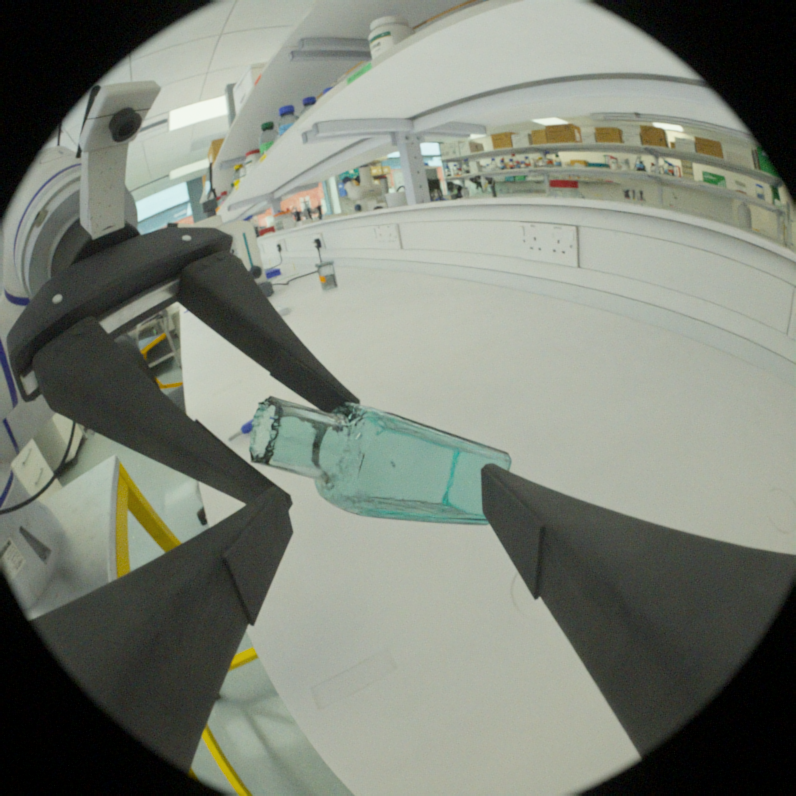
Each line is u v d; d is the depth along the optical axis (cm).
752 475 20.6
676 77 22.2
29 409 23.3
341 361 58.2
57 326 8.6
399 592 22.6
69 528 27.5
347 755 11.5
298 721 13.7
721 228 30.2
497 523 8.8
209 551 5.6
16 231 7.6
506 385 43.8
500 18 20.3
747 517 17.4
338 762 11.0
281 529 9.1
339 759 11.2
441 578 23.1
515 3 15.6
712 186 161.0
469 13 20.4
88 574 21.7
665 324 50.2
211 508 32.4
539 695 13.6
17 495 19.7
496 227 74.1
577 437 33.1
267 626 20.6
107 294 11.0
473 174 390.3
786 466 18.5
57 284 8.8
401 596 22.3
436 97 58.9
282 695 15.5
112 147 8.6
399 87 49.8
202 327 105.5
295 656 18.4
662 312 49.8
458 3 37.5
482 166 424.7
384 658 18.1
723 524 18.4
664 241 43.0
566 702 12.5
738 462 22.8
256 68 80.5
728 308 37.1
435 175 521.4
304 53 57.0
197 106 183.6
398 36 35.0
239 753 49.9
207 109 200.8
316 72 75.9
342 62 72.0
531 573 6.3
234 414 49.1
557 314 61.9
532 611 19.2
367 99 55.2
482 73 42.8
